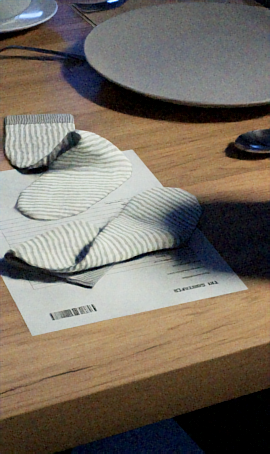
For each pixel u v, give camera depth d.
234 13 1.275
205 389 0.785
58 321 0.804
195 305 0.824
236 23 1.266
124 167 0.985
